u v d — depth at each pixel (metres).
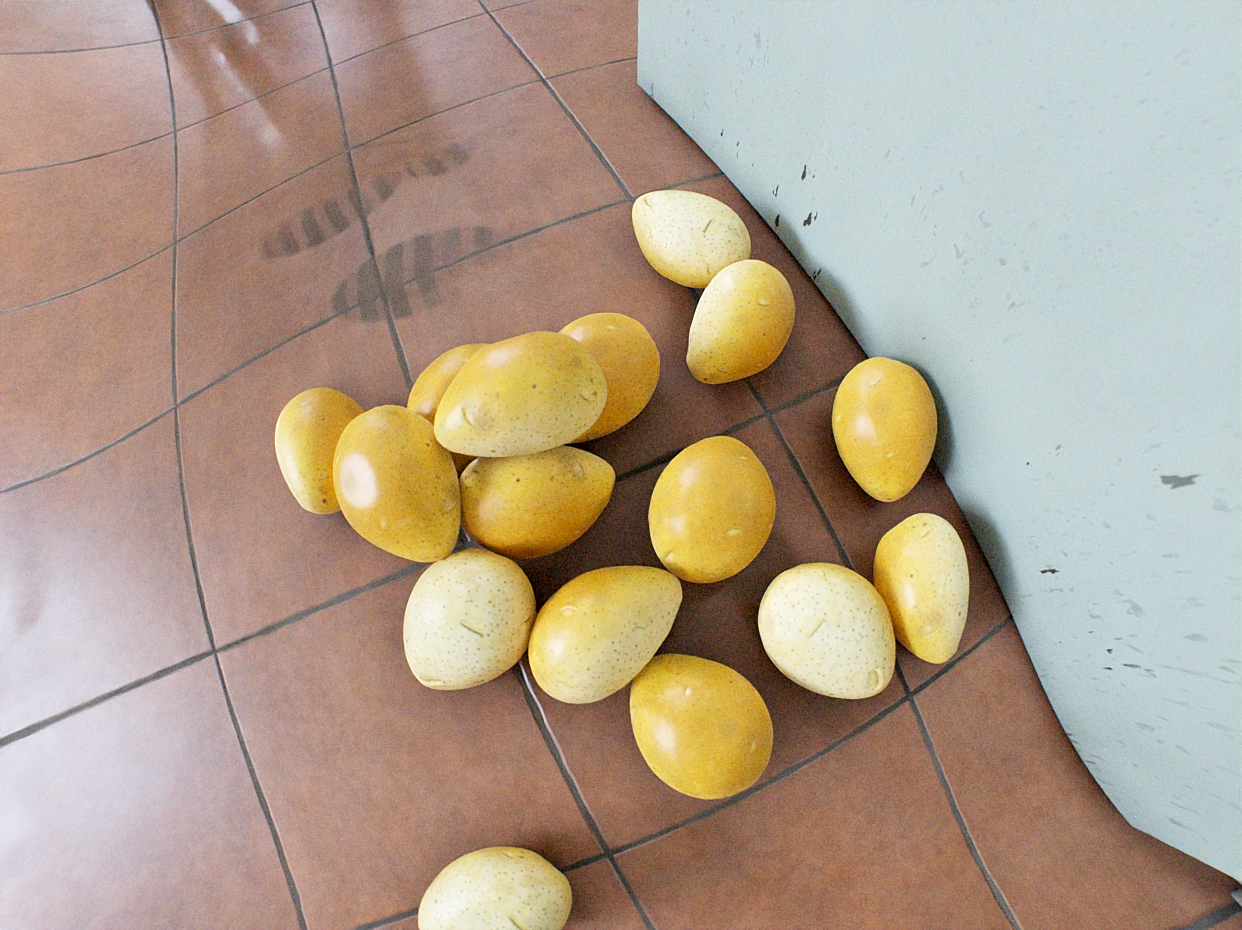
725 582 0.409
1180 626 0.241
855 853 0.336
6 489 0.431
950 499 0.427
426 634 0.333
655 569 0.355
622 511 0.426
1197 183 0.173
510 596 0.337
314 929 0.315
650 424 0.449
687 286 0.472
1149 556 0.242
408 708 0.378
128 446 0.446
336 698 0.378
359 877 0.330
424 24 0.671
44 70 0.651
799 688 0.382
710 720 0.311
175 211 0.554
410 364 0.468
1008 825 0.335
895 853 0.333
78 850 0.333
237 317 0.491
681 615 0.401
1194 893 0.323
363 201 0.535
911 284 0.366
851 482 0.432
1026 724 0.361
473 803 0.355
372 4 0.705
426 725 0.374
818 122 0.363
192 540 0.416
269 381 0.466
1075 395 0.258
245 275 0.509
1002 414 0.330
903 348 0.409
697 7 0.399
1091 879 0.323
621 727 0.376
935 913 0.316
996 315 0.299
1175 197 0.178
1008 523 0.361
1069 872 0.324
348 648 0.391
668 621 0.347
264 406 0.457
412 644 0.342
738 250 0.435
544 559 0.415
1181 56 0.167
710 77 0.452
